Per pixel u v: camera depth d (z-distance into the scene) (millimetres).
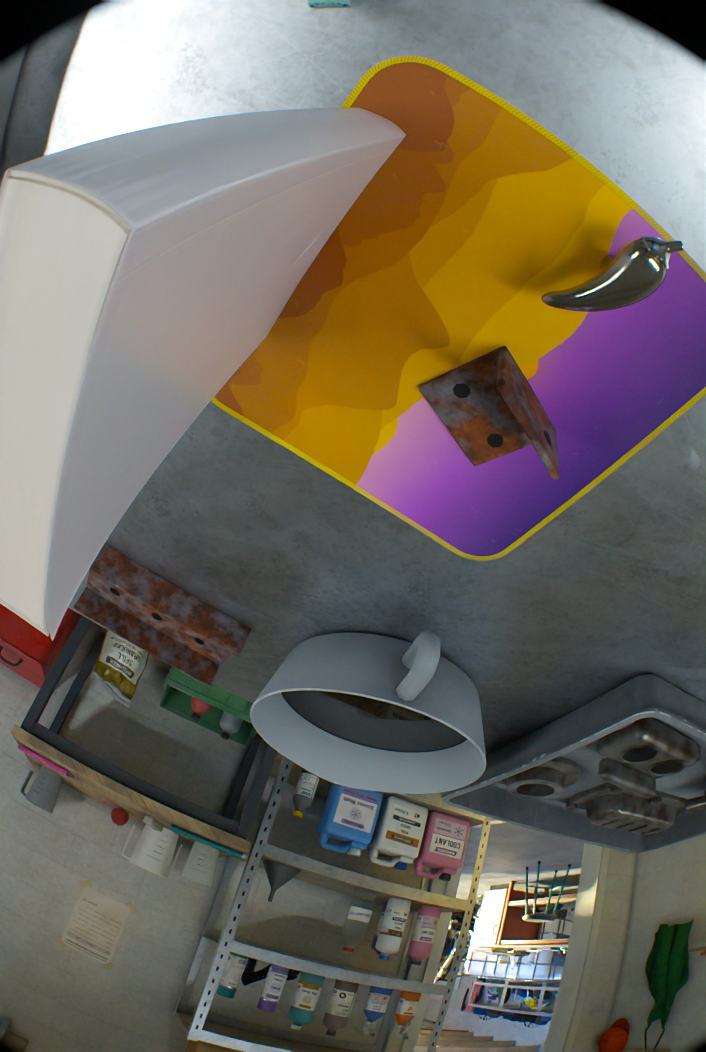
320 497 346
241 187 72
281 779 1799
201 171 63
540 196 180
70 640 1667
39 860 1558
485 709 487
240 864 1902
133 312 70
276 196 94
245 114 93
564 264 199
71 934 1438
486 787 600
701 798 495
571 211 180
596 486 284
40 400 74
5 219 50
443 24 131
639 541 302
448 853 1900
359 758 553
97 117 182
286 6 133
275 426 308
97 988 1341
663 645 363
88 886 1589
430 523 332
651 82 123
